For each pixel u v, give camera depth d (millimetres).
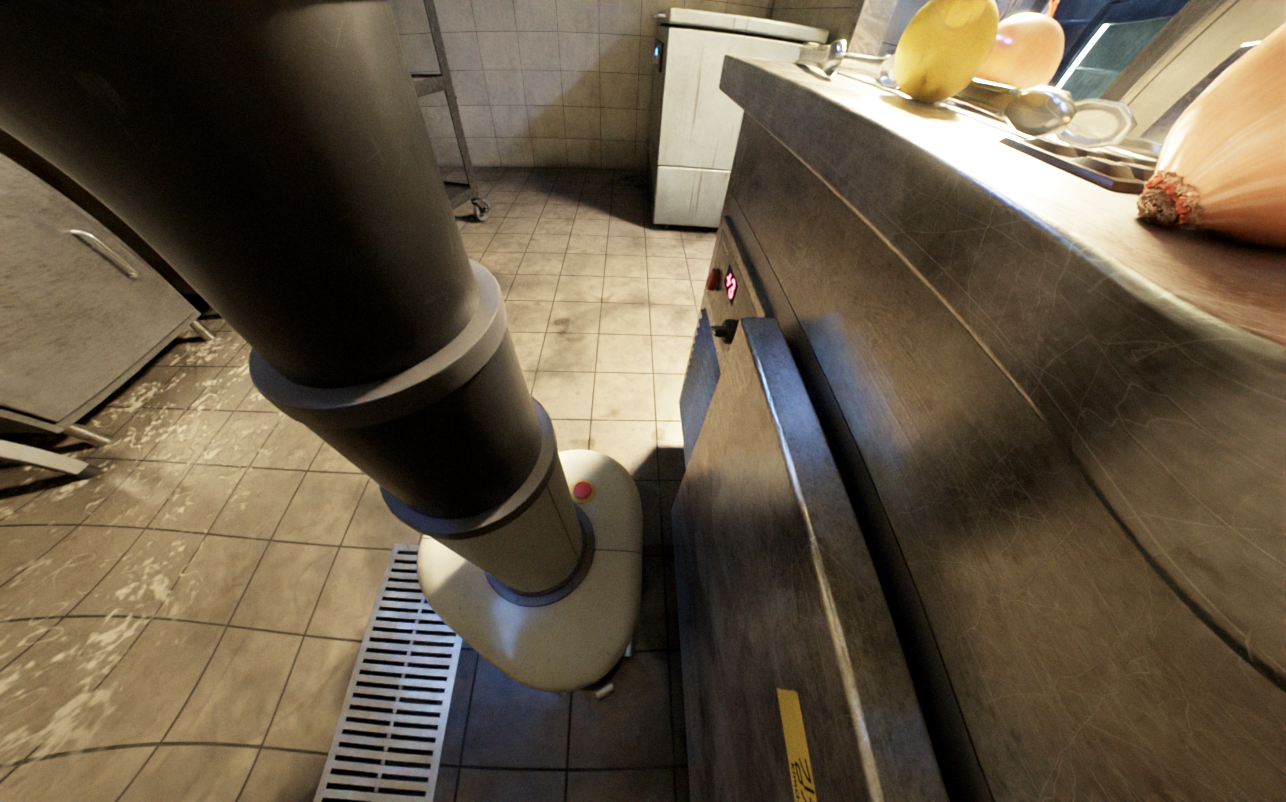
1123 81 443
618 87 2064
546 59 1928
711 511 406
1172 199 85
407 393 147
